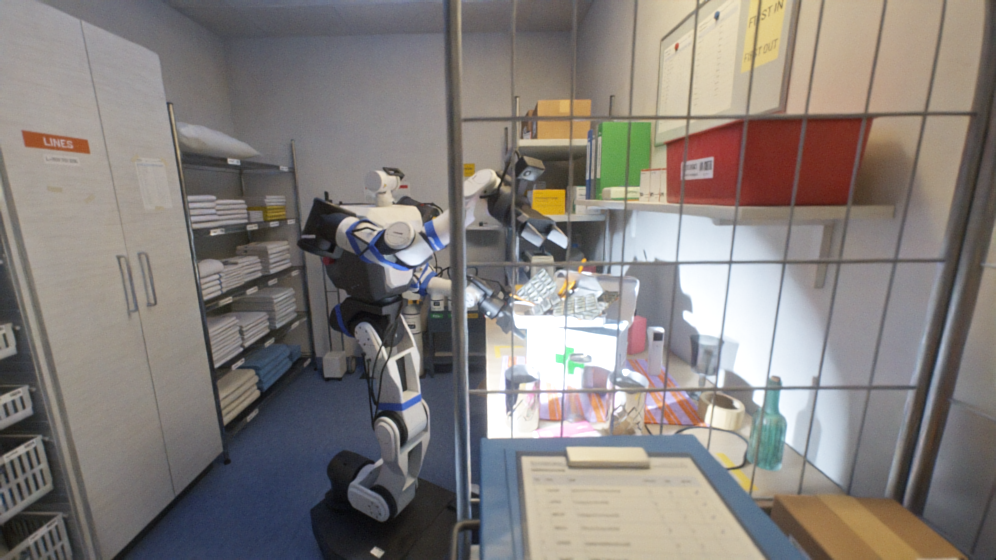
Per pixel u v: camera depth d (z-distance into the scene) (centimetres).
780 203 67.8
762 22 93.6
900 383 64.2
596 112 233.7
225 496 187.6
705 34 117.4
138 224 156.4
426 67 283.5
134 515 153.5
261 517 174.9
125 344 150.2
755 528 38.3
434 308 300.8
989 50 46.8
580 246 273.5
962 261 50.4
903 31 63.1
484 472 46.9
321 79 285.8
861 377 70.8
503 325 148.0
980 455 53.6
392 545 140.6
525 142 194.4
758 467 80.0
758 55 95.1
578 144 194.3
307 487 193.0
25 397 122.7
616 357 55.7
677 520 38.8
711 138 75.6
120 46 149.7
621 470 46.1
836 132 64.7
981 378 53.6
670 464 46.9
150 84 162.9
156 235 165.0
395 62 283.0
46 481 128.3
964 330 51.0
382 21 258.2
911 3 61.8
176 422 174.6
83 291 134.7
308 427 244.3
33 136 120.4
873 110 68.1
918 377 55.7
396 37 279.6
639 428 88.7
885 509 51.9
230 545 160.9
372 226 102.6
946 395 52.9
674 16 137.3
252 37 279.7
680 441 52.0
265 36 278.4
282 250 289.2
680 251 136.2
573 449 48.7
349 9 240.8
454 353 55.2
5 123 113.3
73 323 131.4
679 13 133.8
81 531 136.0
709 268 118.5
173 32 236.6
